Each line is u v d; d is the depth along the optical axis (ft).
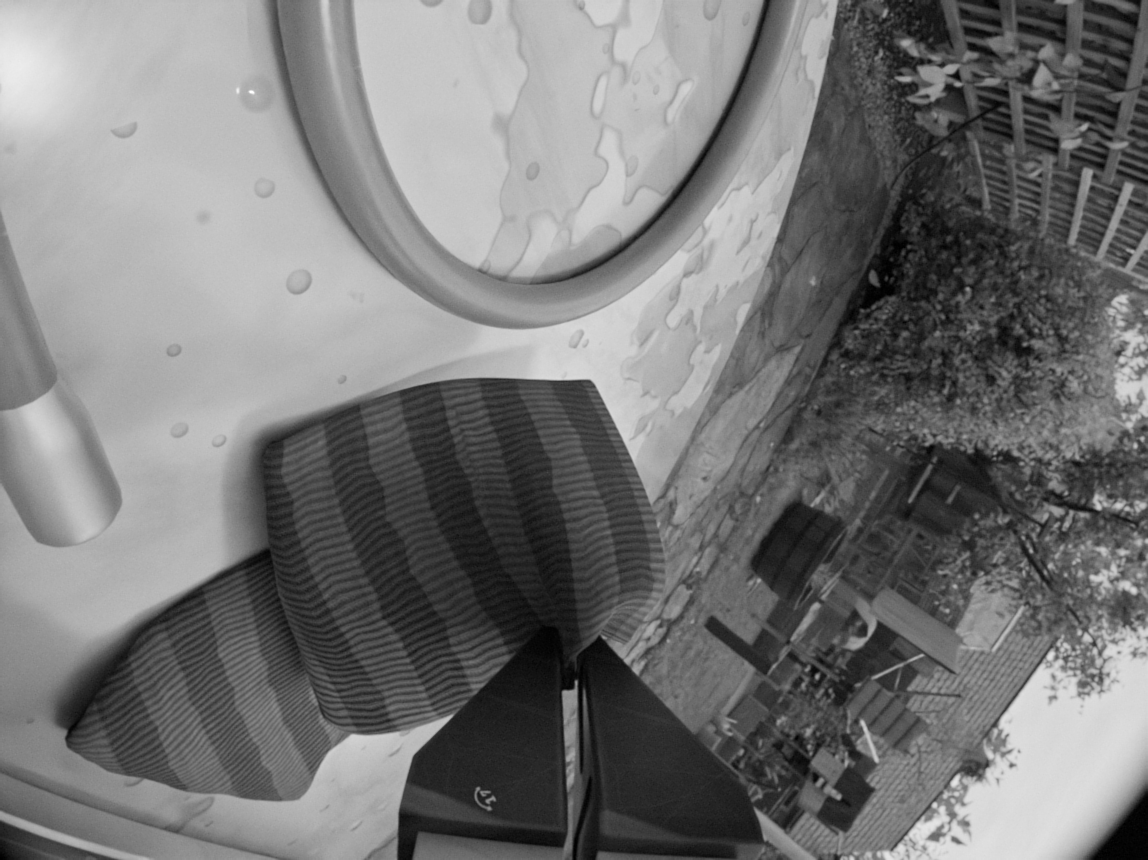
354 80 0.351
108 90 0.299
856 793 14.919
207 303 0.389
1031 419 10.520
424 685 0.502
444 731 0.361
